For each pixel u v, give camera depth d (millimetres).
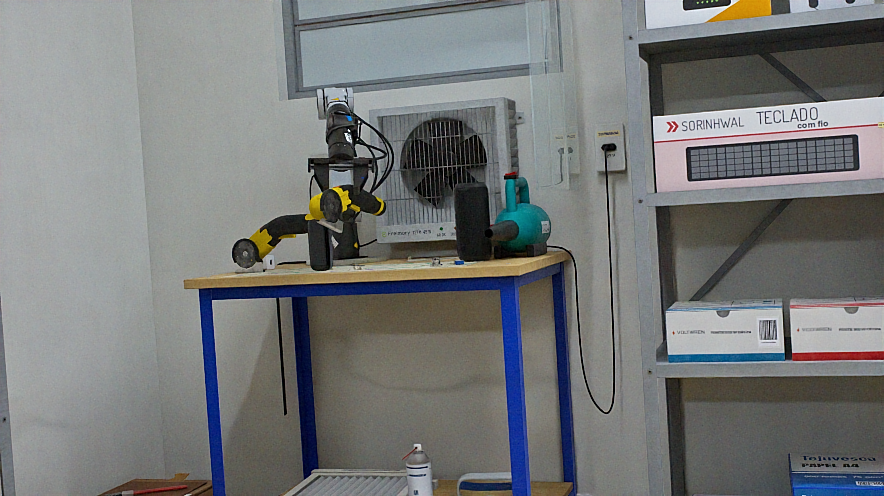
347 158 2408
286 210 2948
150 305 3085
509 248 2468
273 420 2994
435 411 2841
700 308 2252
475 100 2643
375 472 2762
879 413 2495
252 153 2972
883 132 2090
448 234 2683
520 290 2751
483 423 2801
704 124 2201
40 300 2640
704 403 2620
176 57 3031
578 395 2718
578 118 2681
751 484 2595
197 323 3055
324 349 2934
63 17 2777
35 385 2608
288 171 2940
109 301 2903
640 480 2679
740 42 2483
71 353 2742
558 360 2704
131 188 3025
